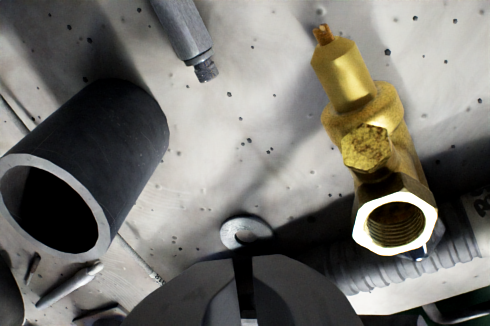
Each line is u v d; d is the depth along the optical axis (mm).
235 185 218
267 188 215
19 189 161
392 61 164
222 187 221
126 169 160
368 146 116
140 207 243
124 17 174
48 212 174
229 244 242
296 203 218
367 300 256
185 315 99
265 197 219
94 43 184
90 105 167
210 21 169
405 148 136
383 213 133
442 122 175
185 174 220
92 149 147
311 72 174
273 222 229
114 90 182
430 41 155
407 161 128
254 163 208
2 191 149
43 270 315
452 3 144
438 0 145
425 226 115
